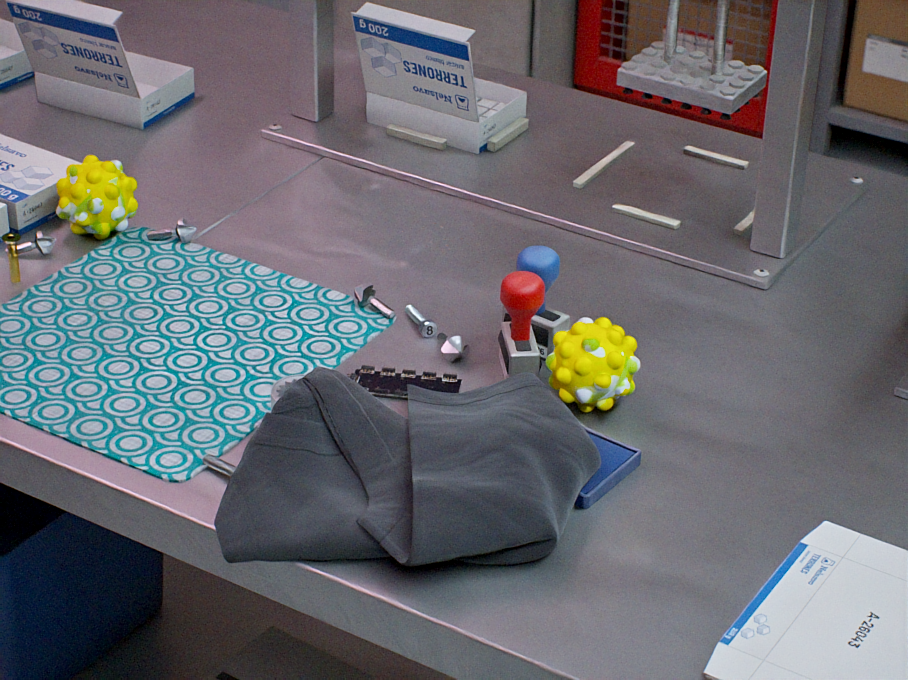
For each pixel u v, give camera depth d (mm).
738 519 1292
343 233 1620
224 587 2218
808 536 1268
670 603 1215
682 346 1478
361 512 1255
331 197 1675
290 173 1713
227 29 1989
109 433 1357
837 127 3820
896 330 1506
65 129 1778
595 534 1274
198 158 1734
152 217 1636
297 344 1464
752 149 1757
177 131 1780
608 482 1308
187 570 2243
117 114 1787
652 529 1280
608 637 1185
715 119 3693
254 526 1246
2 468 1365
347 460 1304
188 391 1405
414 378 1424
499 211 1660
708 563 1250
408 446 1296
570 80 3839
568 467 1279
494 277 1562
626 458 1331
